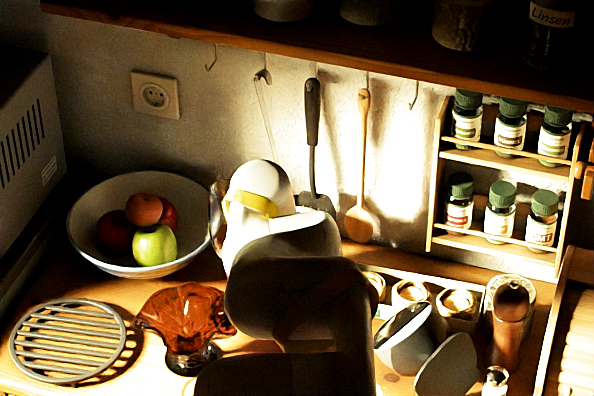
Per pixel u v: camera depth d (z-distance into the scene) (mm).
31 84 2054
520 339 2011
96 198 2183
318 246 1472
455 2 1683
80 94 2198
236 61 2050
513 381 1955
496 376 1848
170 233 2094
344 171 2120
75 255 2167
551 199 1978
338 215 2184
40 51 2099
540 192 1991
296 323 1280
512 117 1887
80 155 2288
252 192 1586
